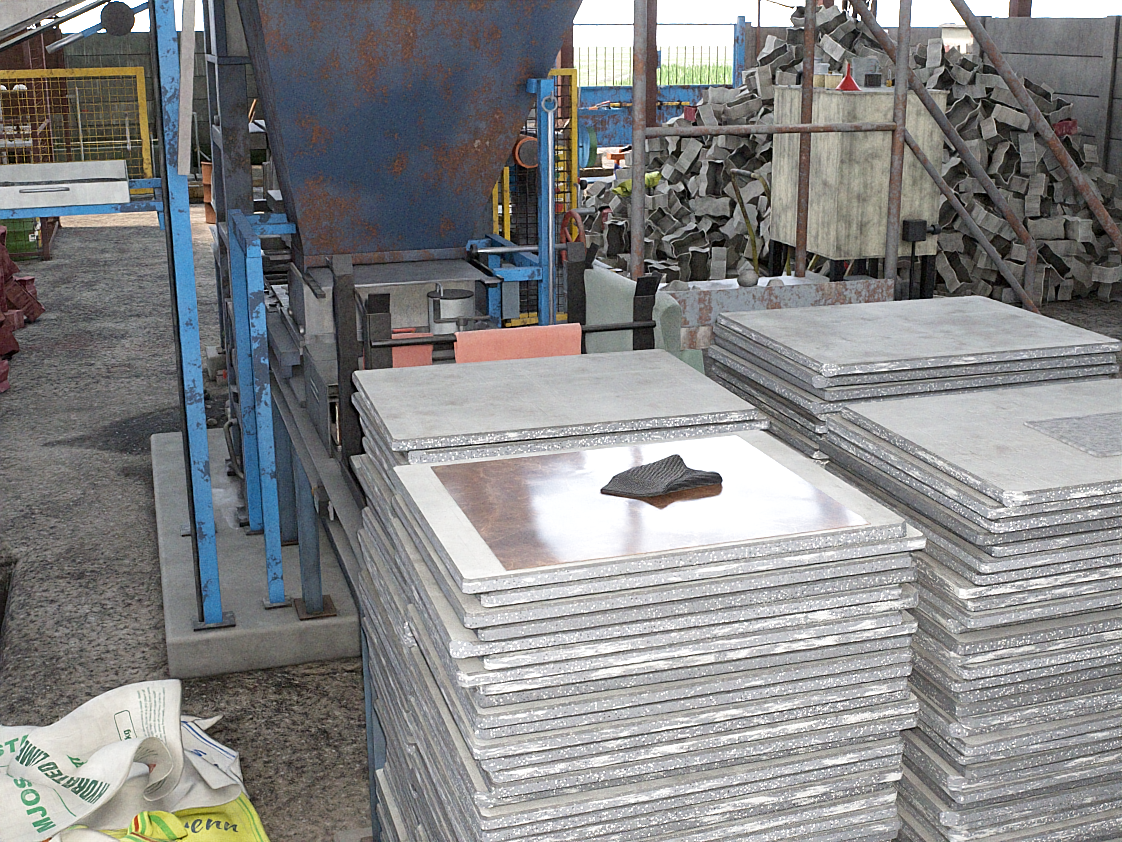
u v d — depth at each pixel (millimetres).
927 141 6500
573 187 4867
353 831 3086
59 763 3068
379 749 2863
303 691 3849
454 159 4118
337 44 3782
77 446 6111
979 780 1911
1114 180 10299
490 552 1667
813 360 2283
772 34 20340
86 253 11385
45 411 6674
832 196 6490
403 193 4143
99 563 4771
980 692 1865
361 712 3730
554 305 4115
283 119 3879
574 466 1984
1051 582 1847
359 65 3840
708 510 1802
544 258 4067
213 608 3952
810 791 1818
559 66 15295
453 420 2150
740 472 1954
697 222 10294
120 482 5624
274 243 6586
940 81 9746
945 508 1868
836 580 1734
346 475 3218
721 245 10264
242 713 3724
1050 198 9414
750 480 1919
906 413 2105
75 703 3775
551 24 3924
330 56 3798
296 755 3508
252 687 3872
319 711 3735
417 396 2290
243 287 4465
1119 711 1960
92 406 6758
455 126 4048
